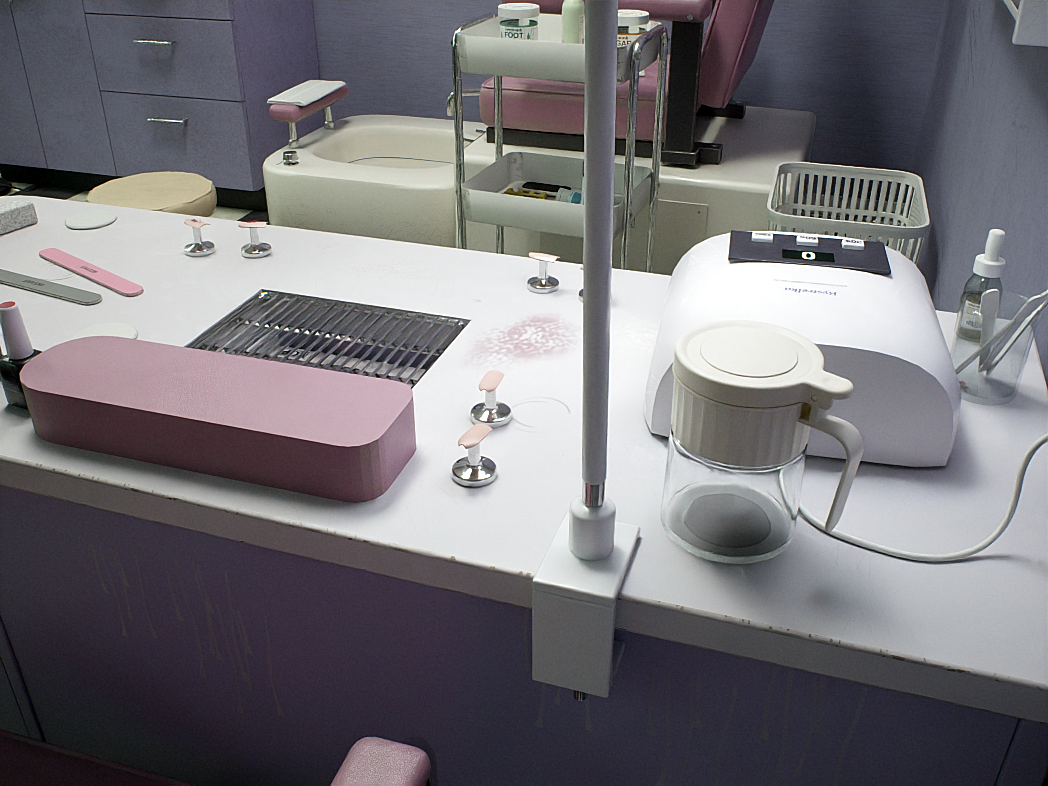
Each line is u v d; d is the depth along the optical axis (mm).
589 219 486
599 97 450
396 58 3438
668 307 787
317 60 3516
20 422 753
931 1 2832
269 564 720
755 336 601
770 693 626
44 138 3442
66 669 876
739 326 614
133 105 3258
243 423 666
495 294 955
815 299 713
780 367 567
